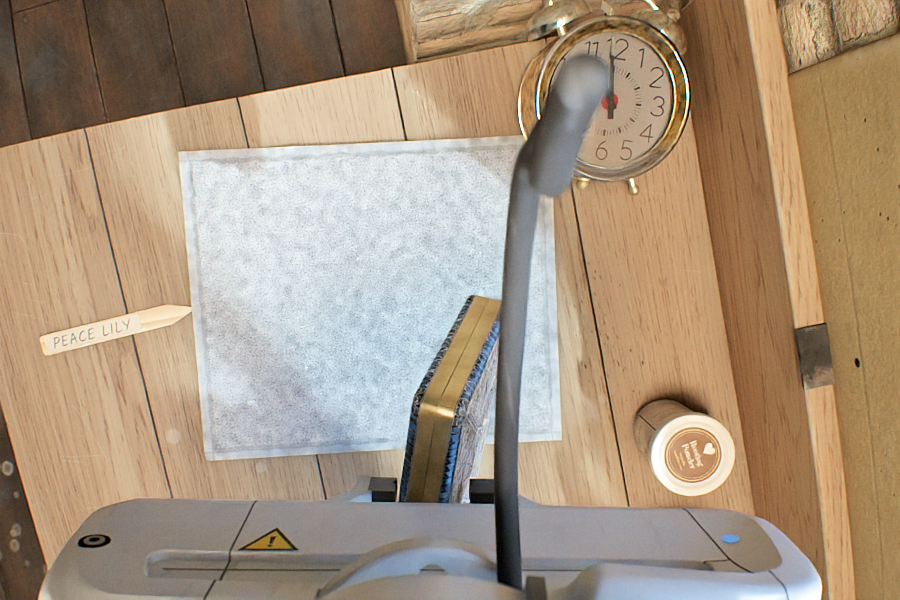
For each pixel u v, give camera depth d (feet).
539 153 0.305
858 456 1.569
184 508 0.751
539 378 2.029
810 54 1.495
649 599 0.558
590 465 2.072
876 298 1.391
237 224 1.968
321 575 0.645
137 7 4.686
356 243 1.981
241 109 1.953
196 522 0.721
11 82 4.706
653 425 1.913
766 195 1.632
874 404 1.467
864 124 1.316
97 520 0.715
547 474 2.071
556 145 0.293
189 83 4.741
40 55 4.696
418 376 2.020
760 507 2.035
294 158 1.955
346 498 0.858
